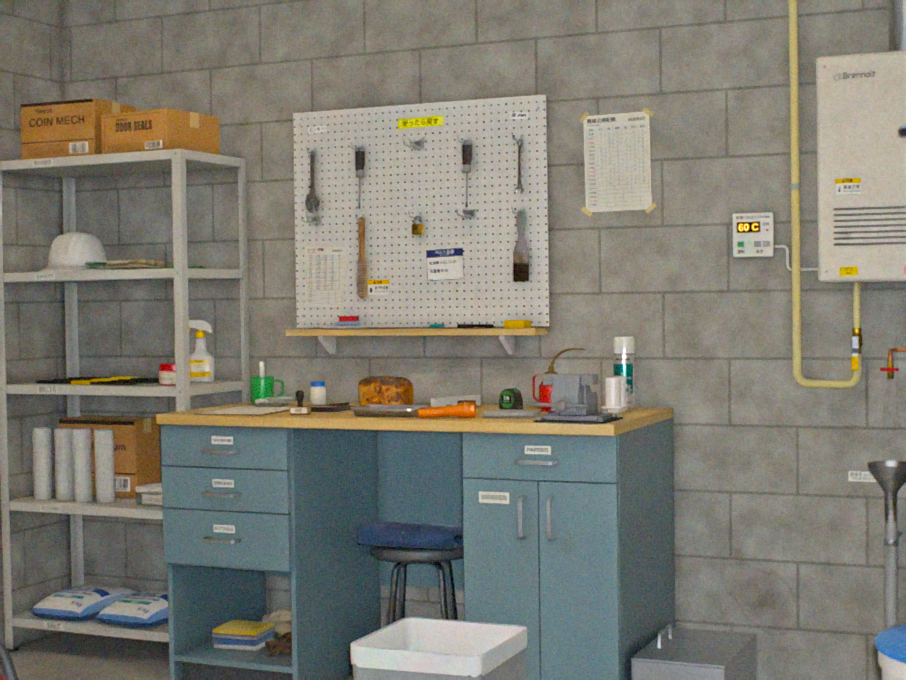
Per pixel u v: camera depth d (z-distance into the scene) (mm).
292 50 4916
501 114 4596
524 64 4582
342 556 4602
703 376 4382
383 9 4774
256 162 4986
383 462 4819
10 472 5042
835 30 4192
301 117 4886
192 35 5075
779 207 4274
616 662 3915
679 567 4430
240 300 5027
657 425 4261
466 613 4089
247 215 5007
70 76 5293
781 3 4252
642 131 4433
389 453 4809
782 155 4266
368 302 4806
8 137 5035
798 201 4207
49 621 4916
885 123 3915
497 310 4622
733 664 3947
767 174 4285
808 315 4250
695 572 4411
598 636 3933
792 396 4276
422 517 4768
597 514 3924
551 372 4460
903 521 4159
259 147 4980
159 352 5172
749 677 4133
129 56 5185
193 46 5075
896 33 3960
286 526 4316
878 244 3931
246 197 5005
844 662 4238
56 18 5269
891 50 3981
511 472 4021
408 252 4742
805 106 4234
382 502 4826
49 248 5236
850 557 4222
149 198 5169
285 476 4312
